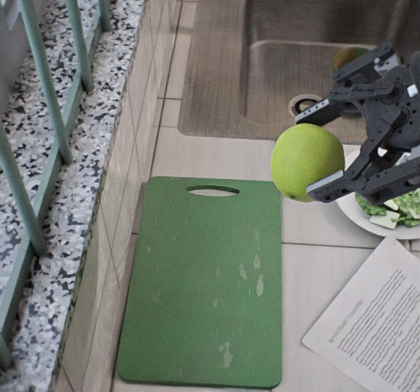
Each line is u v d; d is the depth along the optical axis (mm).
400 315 865
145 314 854
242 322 847
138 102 941
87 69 700
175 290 877
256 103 1391
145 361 812
